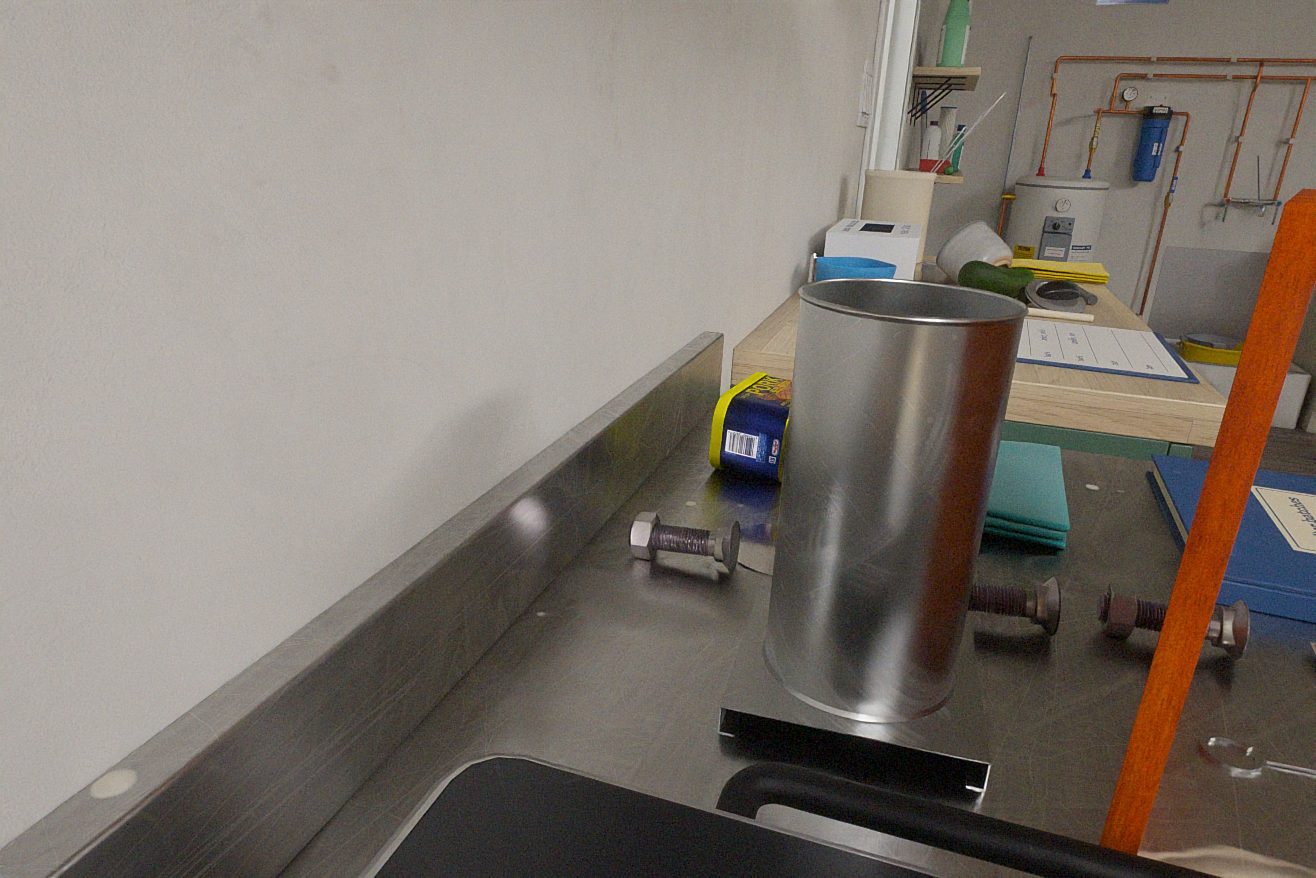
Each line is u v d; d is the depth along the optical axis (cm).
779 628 32.9
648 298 55.5
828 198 132.6
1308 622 41.4
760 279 90.4
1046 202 384.0
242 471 23.7
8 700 18.3
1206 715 34.2
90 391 19.0
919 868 21.2
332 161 25.3
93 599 19.9
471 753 30.4
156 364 20.5
